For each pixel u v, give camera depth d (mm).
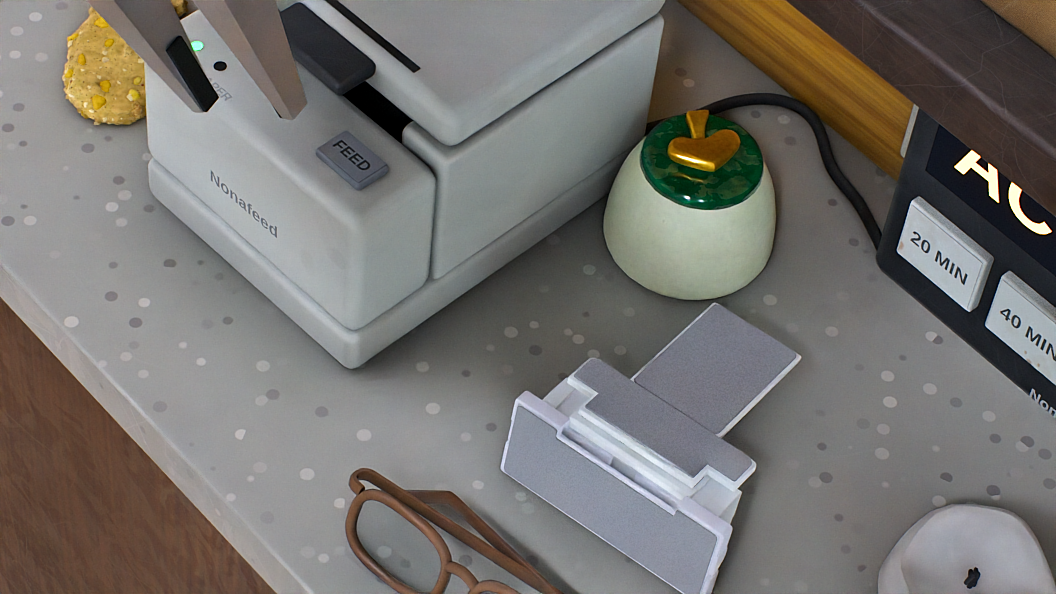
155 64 986
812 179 1267
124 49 1269
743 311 1210
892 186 1268
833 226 1248
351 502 1092
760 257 1207
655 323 1201
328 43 1110
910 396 1186
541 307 1201
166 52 982
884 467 1159
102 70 1258
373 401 1158
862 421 1174
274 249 1149
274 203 1125
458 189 1125
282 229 1133
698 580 1091
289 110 967
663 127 1198
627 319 1201
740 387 1123
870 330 1209
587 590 1104
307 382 1162
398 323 1163
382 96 1236
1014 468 1165
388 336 1163
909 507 1146
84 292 1184
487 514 1125
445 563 1069
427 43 1111
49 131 1245
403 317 1163
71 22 1293
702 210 1174
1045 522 1147
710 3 1315
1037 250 1050
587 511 1113
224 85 1126
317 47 1108
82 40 1271
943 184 1076
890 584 1037
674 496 1086
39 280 1186
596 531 1117
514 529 1121
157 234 1210
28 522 1396
